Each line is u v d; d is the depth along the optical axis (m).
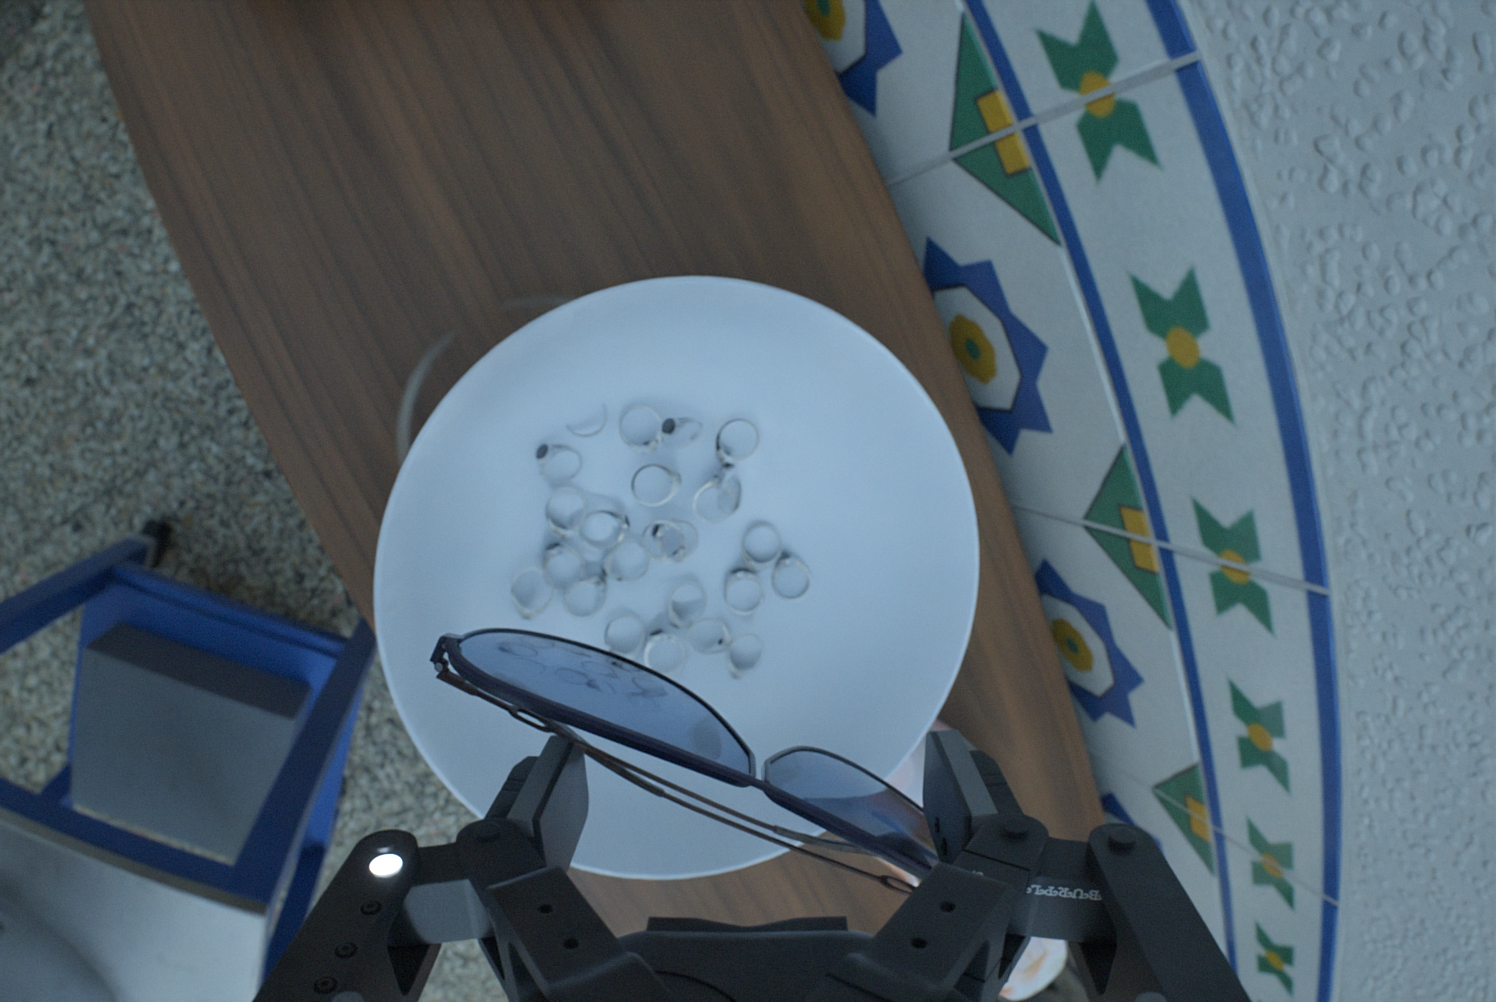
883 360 0.299
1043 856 0.121
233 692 0.778
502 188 0.335
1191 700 0.363
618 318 0.289
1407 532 0.208
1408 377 0.187
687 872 0.304
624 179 0.350
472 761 0.290
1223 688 0.334
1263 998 0.395
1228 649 0.319
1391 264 0.176
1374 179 0.169
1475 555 0.183
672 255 0.361
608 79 0.340
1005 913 0.107
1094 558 0.396
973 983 0.106
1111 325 0.302
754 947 0.103
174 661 0.777
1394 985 0.271
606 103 0.342
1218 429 0.271
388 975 0.106
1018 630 0.447
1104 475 0.355
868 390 0.321
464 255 0.335
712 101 0.355
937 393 0.410
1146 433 0.312
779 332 0.310
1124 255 0.275
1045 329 0.345
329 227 0.316
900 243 0.392
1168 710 0.387
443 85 0.320
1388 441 0.203
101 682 0.713
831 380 0.329
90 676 0.708
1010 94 0.285
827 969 0.098
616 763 0.167
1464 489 0.180
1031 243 0.323
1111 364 0.313
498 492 0.325
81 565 0.754
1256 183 0.209
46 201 0.868
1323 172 0.184
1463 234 0.150
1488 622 0.184
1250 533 0.277
